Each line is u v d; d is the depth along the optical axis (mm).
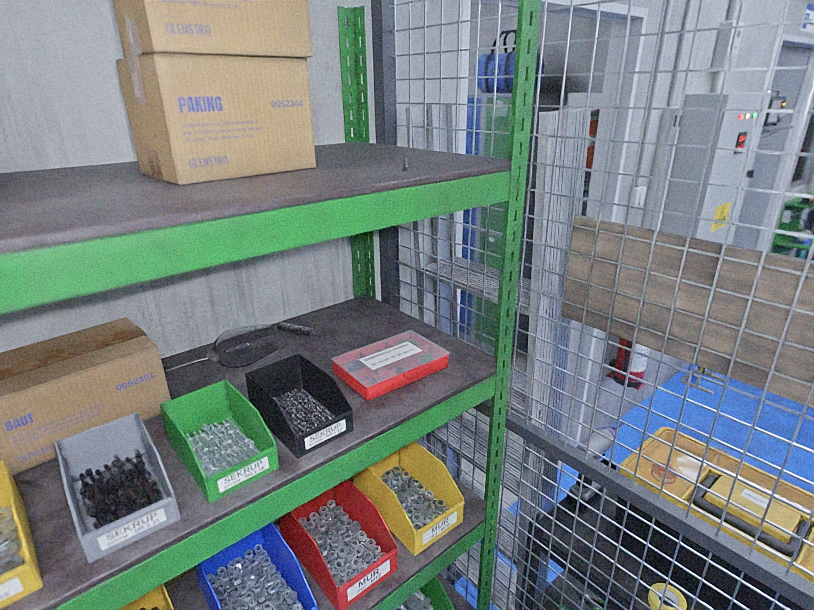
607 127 2047
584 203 3277
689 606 1071
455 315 1490
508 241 881
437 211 748
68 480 650
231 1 636
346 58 1109
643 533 1142
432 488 1199
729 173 2410
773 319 698
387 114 1191
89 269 472
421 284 1343
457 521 1122
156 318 1023
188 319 1067
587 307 925
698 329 781
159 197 590
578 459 1020
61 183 688
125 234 485
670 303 804
